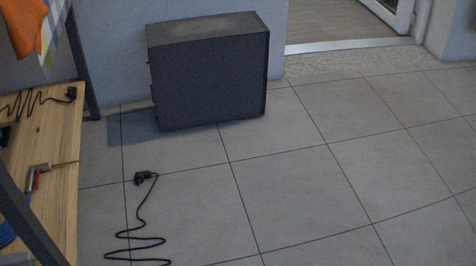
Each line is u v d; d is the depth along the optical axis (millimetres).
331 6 2431
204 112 1485
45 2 684
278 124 1546
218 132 1516
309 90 1714
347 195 1276
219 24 1331
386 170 1354
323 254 1113
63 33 1345
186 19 1369
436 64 1922
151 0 1355
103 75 1535
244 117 1555
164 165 1391
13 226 572
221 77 1384
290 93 1697
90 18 1336
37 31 555
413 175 1331
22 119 1266
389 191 1281
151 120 1576
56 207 982
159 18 1418
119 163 1400
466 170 1337
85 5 1292
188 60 1298
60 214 965
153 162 1403
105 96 1612
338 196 1274
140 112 1616
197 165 1389
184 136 1502
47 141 1176
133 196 1287
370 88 1730
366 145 1452
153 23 1355
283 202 1262
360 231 1167
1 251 864
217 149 1447
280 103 1645
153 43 1240
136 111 1621
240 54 1331
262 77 1429
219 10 1457
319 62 1891
